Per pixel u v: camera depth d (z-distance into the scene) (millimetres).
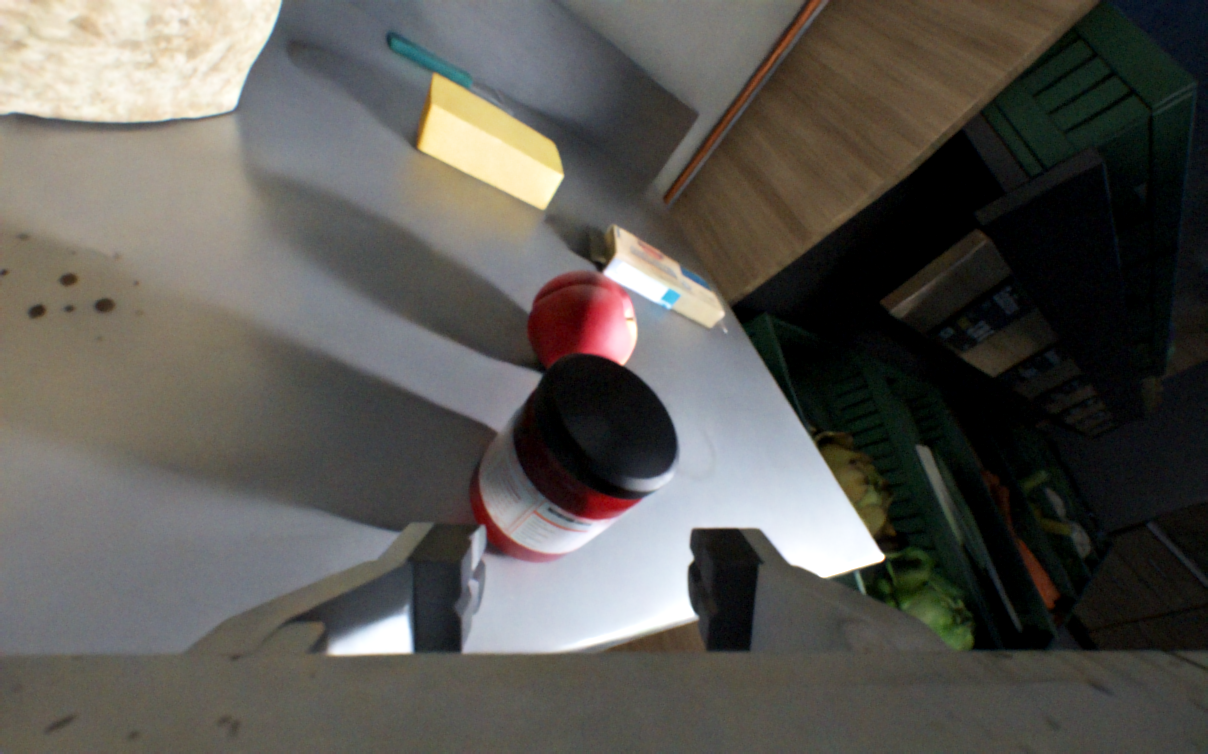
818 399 926
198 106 232
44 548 118
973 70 460
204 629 126
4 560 113
